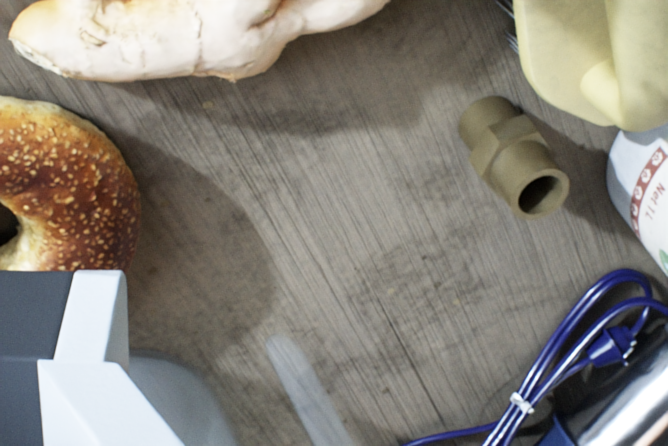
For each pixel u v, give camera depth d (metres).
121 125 0.557
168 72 0.511
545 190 0.596
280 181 0.601
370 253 0.644
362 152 0.607
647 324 0.742
